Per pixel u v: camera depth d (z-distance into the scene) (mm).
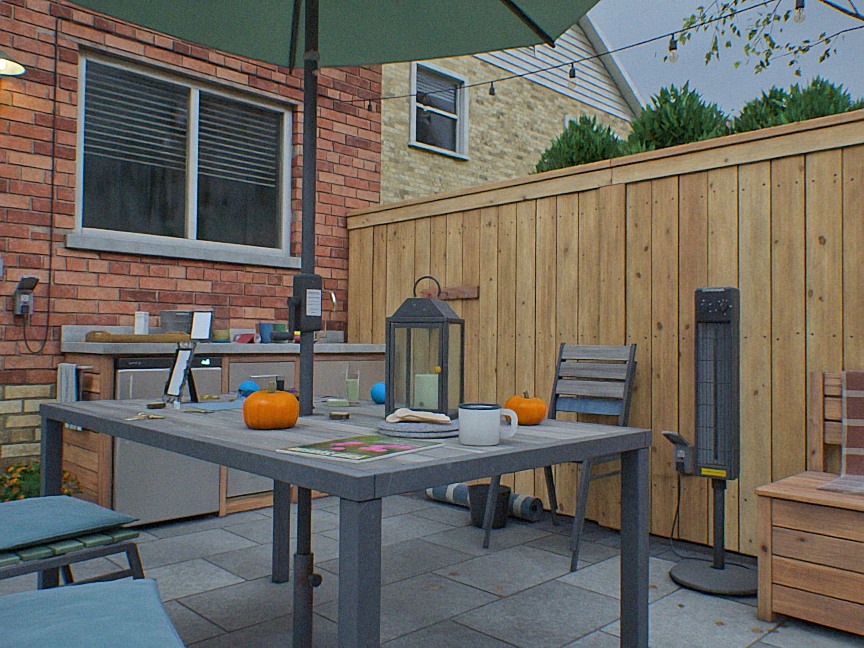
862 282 2807
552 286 3871
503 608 2546
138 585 1291
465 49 2866
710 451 2865
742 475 3121
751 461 3095
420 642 2253
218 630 2331
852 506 2254
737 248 3161
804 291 2959
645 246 3482
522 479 3984
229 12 2686
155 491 3530
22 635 1054
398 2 2661
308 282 1961
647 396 3454
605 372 3485
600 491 3605
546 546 3325
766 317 3065
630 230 3543
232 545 3288
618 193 3576
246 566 2988
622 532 1715
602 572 2957
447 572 2936
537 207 3959
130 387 3411
